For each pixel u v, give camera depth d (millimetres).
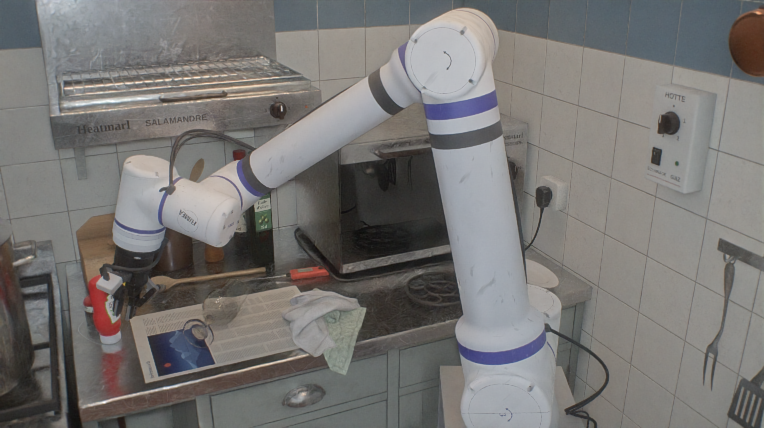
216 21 1895
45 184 1915
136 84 1591
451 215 1172
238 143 1459
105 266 1333
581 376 1987
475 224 1151
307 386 1620
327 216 1937
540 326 1225
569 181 1910
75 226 1985
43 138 1875
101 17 1774
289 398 1602
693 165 1464
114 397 1413
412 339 1672
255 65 1818
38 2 1703
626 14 1626
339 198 1834
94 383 1458
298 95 1674
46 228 1954
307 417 1652
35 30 1783
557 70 1886
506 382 1209
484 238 1157
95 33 1780
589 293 1870
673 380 1661
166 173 1343
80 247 1822
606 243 1810
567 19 1817
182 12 1851
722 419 1539
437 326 1690
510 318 1203
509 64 2082
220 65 1927
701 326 1559
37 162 1890
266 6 1937
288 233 2204
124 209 1348
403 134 1874
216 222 1308
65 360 1650
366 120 1310
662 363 1687
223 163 2105
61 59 1767
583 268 1910
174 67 1878
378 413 1736
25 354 1469
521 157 2018
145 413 2243
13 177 1875
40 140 1874
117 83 1766
